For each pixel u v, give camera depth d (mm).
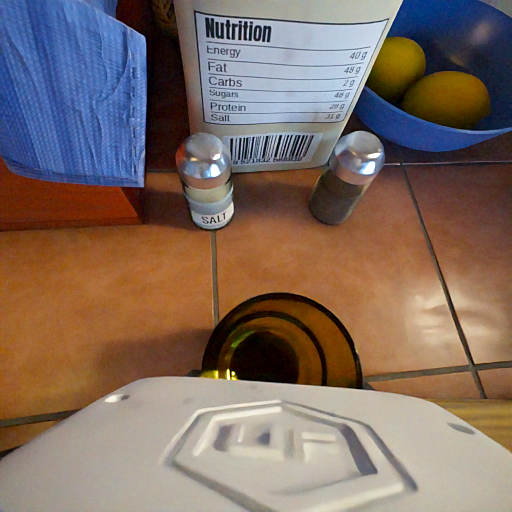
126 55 116
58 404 190
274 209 262
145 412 61
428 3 303
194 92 190
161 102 301
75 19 102
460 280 251
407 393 211
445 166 300
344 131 307
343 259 249
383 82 276
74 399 192
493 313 241
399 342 225
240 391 77
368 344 223
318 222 261
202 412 63
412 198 282
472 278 252
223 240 246
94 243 235
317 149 255
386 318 232
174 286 227
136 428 53
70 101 120
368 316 231
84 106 124
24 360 198
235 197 264
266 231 253
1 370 195
